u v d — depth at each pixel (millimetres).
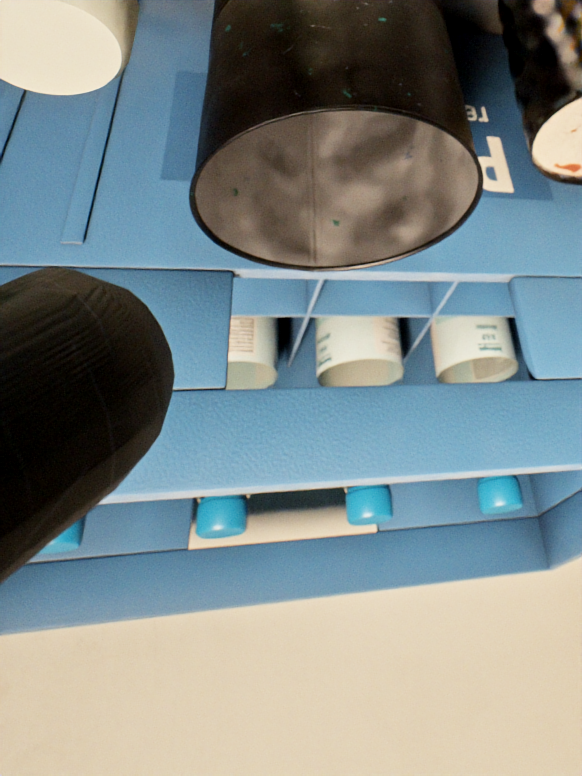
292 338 544
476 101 411
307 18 234
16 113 318
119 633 469
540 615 544
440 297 510
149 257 289
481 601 540
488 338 539
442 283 509
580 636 542
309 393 269
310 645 492
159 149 327
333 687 480
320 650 492
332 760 455
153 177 315
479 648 519
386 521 503
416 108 217
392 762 462
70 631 462
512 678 512
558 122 330
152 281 282
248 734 452
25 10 134
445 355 541
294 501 551
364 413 270
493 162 381
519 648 526
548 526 517
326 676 483
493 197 364
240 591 452
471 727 486
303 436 258
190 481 238
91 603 427
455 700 494
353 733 467
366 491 458
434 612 526
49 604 421
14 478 56
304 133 321
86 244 285
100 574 438
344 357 502
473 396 287
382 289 526
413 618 520
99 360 65
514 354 548
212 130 223
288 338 566
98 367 65
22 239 279
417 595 531
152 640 471
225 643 480
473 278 331
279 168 301
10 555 57
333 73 216
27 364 61
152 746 436
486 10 454
